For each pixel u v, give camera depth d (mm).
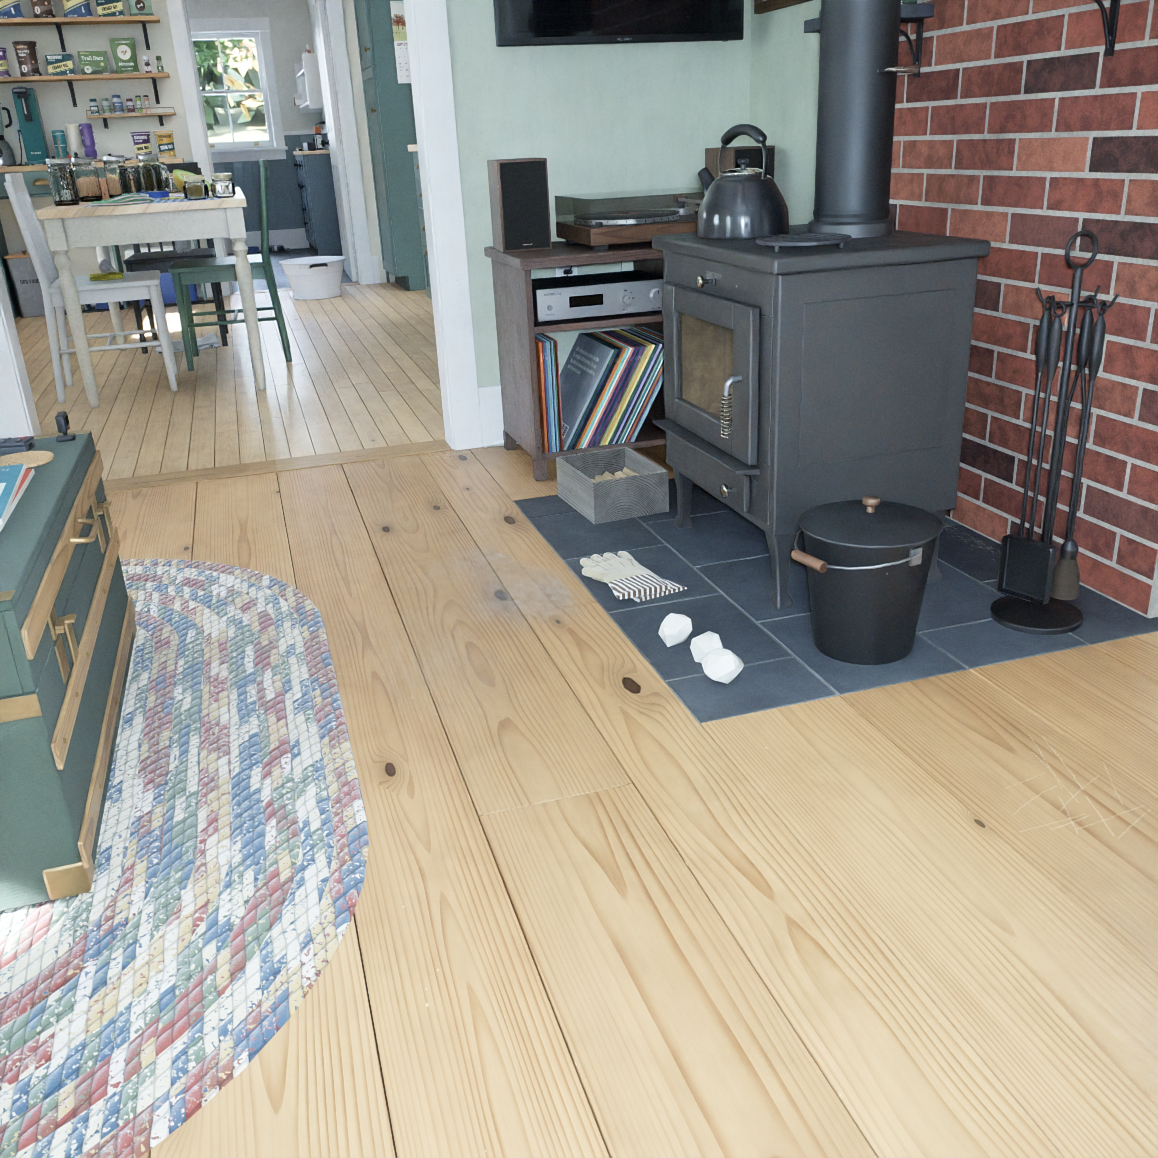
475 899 1405
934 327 2070
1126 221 1987
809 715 1804
